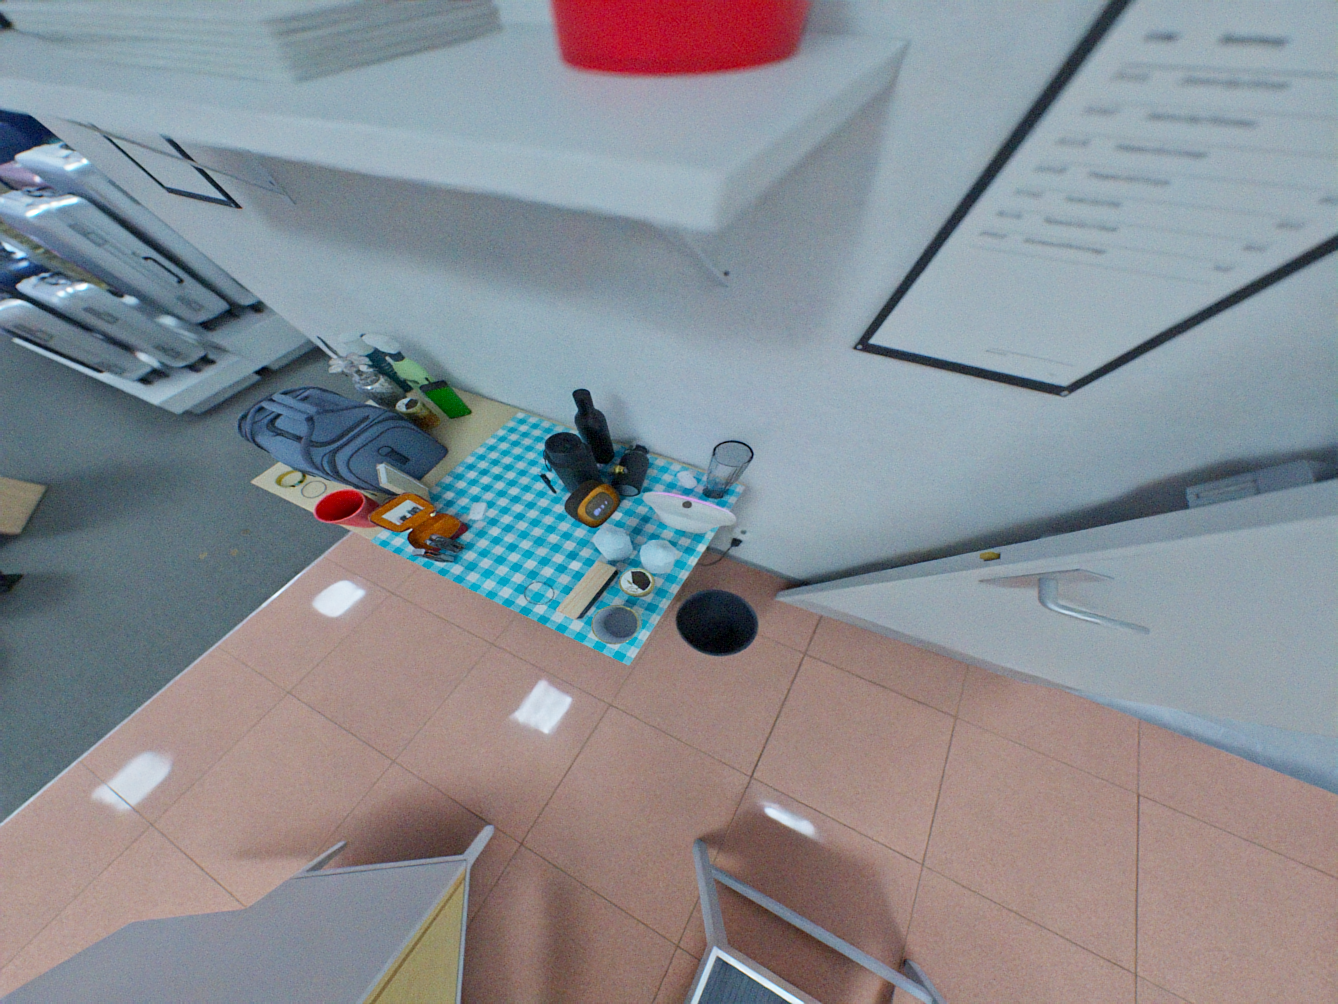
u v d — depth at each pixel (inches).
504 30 10.11
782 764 47.45
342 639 56.98
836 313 14.98
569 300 20.59
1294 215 8.33
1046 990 37.31
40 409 85.61
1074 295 11.25
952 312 13.07
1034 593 22.04
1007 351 13.54
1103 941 38.91
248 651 56.43
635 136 5.47
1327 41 6.53
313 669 54.85
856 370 17.15
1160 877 41.25
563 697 52.07
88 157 27.25
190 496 71.70
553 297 20.89
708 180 4.76
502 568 28.96
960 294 12.46
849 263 13.08
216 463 75.82
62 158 57.93
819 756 47.78
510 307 23.35
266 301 39.69
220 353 83.88
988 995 37.24
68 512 70.51
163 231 66.44
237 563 64.07
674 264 15.90
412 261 23.07
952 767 46.83
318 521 68.02
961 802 45.04
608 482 32.91
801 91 6.42
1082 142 8.58
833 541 37.42
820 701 50.98
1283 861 41.66
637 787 46.62
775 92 6.43
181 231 32.36
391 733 50.36
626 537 24.84
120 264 65.92
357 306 31.96
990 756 47.31
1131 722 48.79
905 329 14.31
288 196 22.02
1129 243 9.77
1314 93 6.99
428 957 31.29
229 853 44.38
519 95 6.76
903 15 8.07
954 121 9.15
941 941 39.21
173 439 79.61
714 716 50.39
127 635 58.15
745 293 15.81
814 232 12.63
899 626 44.84
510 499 32.26
